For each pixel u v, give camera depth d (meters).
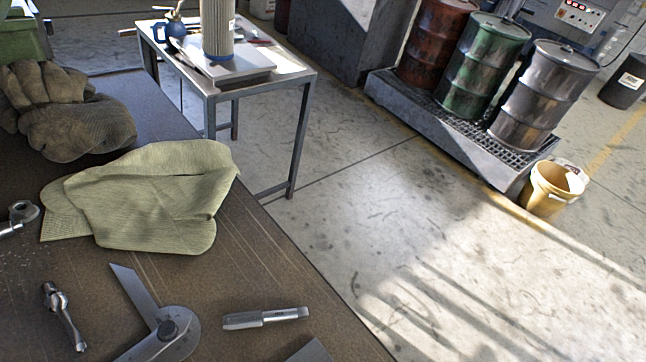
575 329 1.606
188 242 0.374
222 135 2.078
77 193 0.380
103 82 0.550
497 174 2.184
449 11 2.265
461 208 2.055
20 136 0.434
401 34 2.811
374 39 2.623
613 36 3.659
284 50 1.421
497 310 1.593
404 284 1.591
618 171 2.790
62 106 0.403
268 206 1.756
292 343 0.324
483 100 2.345
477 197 2.161
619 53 4.061
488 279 1.713
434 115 2.434
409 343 1.394
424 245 1.786
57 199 0.375
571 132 3.126
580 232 2.126
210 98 1.090
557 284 1.783
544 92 1.998
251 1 3.439
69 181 0.387
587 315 1.679
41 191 0.380
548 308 1.661
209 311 0.329
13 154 0.412
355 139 2.335
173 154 0.463
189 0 3.478
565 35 3.796
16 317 0.290
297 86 2.682
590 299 1.756
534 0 3.895
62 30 2.566
